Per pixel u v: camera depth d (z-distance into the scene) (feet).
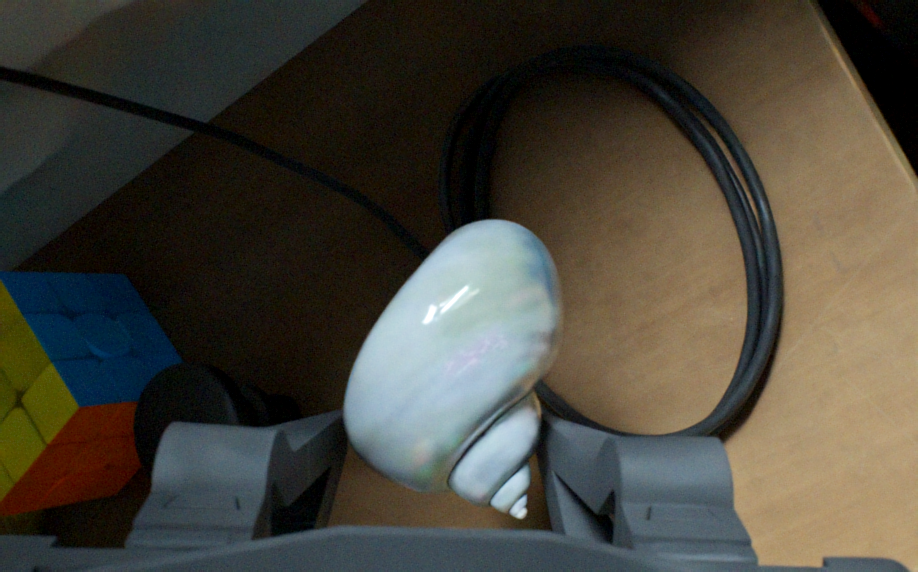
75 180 1.642
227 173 1.311
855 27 1.679
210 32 1.432
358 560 0.530
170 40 1.411
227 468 0.660
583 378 1.100
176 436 0.671
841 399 0.986
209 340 1.320
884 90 2.077
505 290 0.810
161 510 0.635
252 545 0.532
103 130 1.545
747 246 1.004
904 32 2.640
